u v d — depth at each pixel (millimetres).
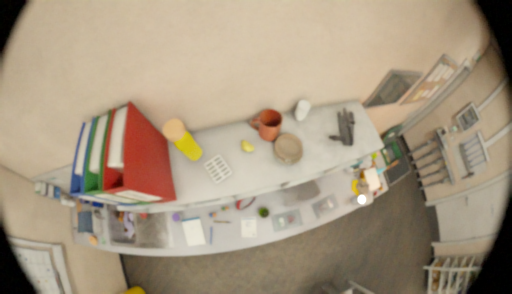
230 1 229
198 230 993
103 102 329
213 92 453
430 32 268
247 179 531
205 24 262
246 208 1082
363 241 1597
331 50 387
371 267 1381
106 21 162
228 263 1571
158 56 291
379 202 1831
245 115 605
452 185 1080
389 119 1159
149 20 209
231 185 522
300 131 611
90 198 285
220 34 293
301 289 1371
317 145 584
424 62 451
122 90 328
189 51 309
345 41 358
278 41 341
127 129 321
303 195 1060
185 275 1454
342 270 1440
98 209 987
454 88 889
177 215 994
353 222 1744
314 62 425
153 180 385
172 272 1454
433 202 1467
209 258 1592
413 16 231
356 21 292
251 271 1524
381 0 216
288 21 292
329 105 672
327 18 288
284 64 415
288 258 1593
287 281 1443
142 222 996
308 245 1657
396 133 1537
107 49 214
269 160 560
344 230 1707
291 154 527
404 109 1032
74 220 871
